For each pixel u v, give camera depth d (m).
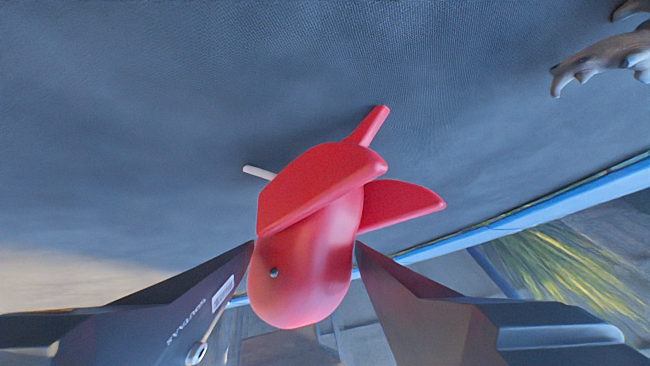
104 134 0.116
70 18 0.075
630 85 0.172
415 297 0.059
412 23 0.099
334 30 0.095
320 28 0.093
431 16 0.098
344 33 0.097
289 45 0.096
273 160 0.164
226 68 0.099
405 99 0.137
